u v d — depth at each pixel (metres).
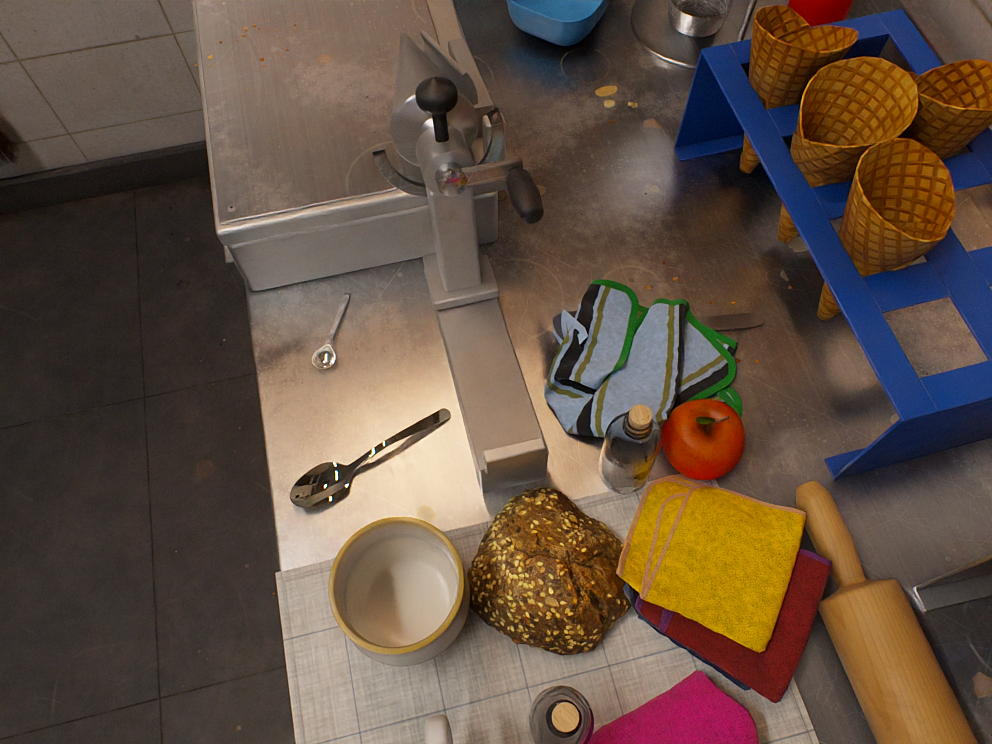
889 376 0.514
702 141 0.754
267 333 0.668
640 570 0.556
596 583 0.538
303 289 0.688
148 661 1.403
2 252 1.805
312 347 0.662
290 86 0.671
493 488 0.598
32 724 1.358
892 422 0.627
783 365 0.650
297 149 0.639
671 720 0.504
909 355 0.654
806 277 0.689
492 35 0.828
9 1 1.429
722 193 0.731
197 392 1.641
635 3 0.841
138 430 1.603
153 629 1.427
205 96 0.671
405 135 0.589
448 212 0.587
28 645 1.417
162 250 1.803
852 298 0.541
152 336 1.702
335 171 0.629
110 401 1.633
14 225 1.839
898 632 0.502
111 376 1.659
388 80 0.673
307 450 0.620
